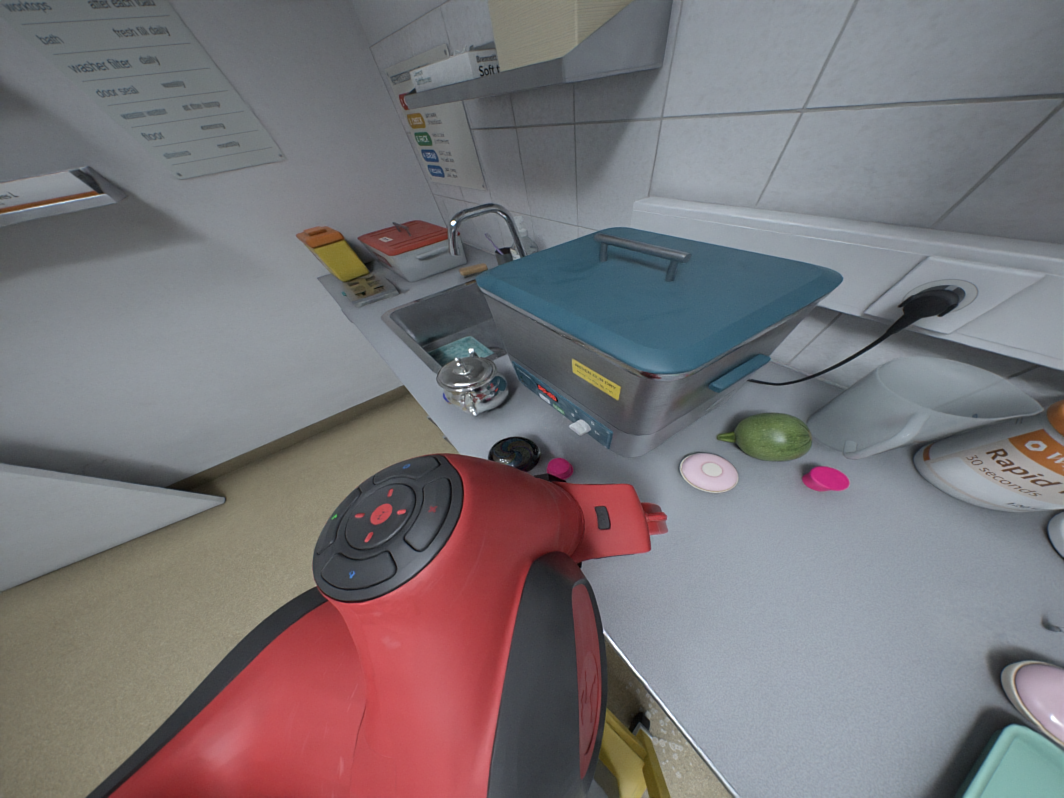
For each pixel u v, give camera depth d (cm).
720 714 26.4
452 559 9.5
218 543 131.7
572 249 38.9
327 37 76.6
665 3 33.7
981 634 28.0
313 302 120.2
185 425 129.3
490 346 97.6
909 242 30.5
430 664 9.1
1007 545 32.4
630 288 30.1
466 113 70.7
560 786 8.6
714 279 29.4
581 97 48.7
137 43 64.5
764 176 38.6
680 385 25.4
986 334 30.8
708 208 43.4
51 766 88.6
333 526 11.4
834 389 49.6
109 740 91.1
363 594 9.1
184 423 128.4
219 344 113.8
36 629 115.6
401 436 162.7
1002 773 22.7
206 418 131.8
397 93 85.2
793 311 25.8
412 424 168.0
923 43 25.1
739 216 40.1
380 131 94.3
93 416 109.5
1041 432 28.1
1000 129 25.2
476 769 8.3
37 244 76.5
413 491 11.5
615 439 39.5
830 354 47.5
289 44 74.4
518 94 56.9
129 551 134.0
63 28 59.6
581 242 40.2
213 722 11.0
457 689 9.0
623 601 32.9
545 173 65.4
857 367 45.9
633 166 50.1
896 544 33.7
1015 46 22.6
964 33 23.6
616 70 36.0
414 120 88.2
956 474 34.5
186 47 67.6
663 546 36.3
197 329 106.8
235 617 110.5
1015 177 26.1
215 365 118.3
